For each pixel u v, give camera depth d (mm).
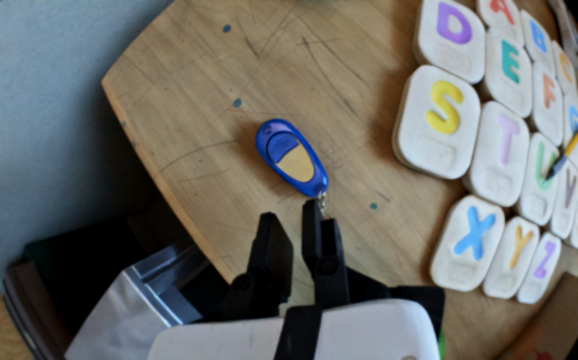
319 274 100
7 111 231
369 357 53
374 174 199
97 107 457
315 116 203
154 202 1231
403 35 186
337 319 66
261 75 208
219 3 210
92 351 253
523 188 158
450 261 183
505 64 155
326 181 188
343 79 198
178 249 328
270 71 206
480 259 178
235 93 212
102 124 517
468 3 169
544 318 146
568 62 129
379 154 197
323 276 98
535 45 146
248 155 213
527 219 166
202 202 222
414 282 198
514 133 158
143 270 248
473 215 179
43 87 285
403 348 51
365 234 202
